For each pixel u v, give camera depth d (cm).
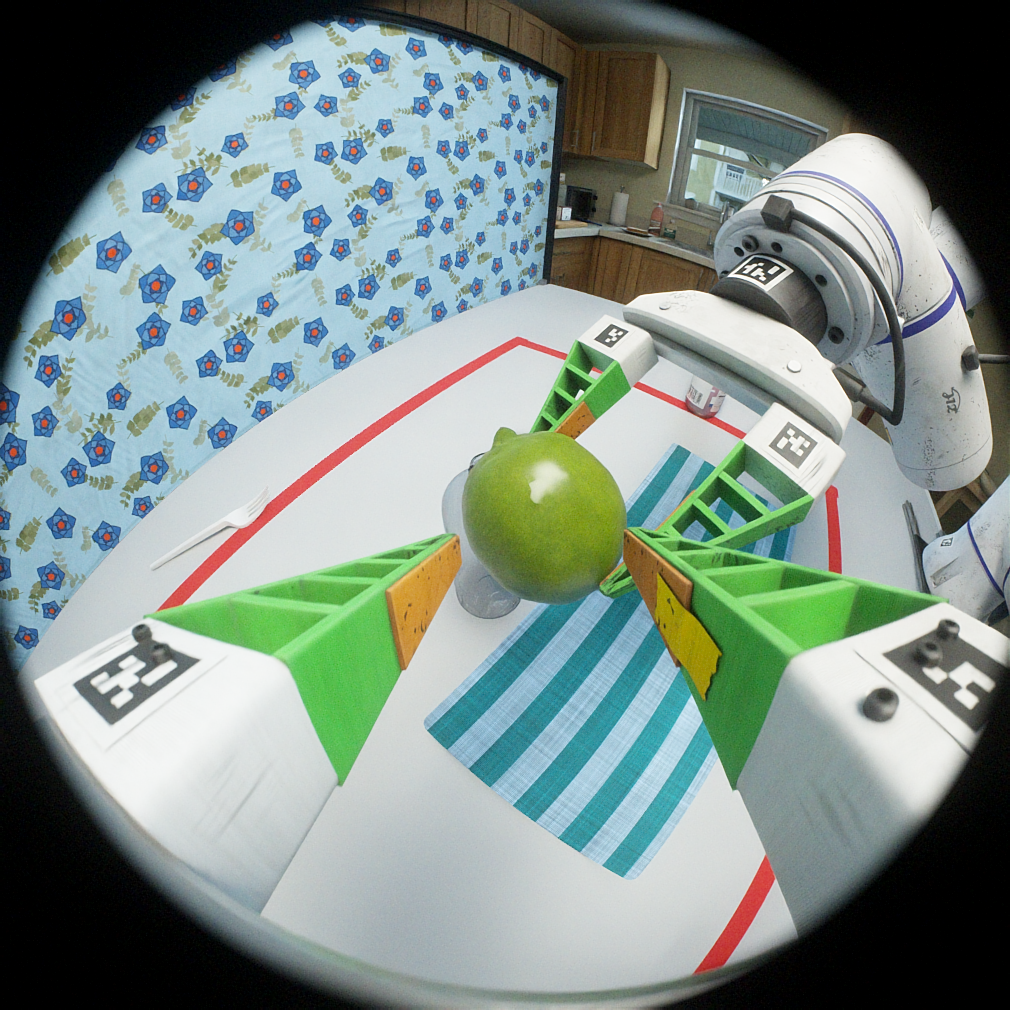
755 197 10.2
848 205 6.7
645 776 22.1
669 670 28.2
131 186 12.4
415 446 45.9
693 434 50.9
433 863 17.2
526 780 22.2
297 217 35.0
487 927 13.6
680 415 54.0
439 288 68.2
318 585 5.7
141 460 32.5
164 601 28.2
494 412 51.2
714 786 20.8
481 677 27.8
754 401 11.3
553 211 79.5
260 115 18.9
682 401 56.9
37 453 16.3
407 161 41.9
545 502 10.4
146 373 28.5
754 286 10.2
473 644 29.8
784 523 9.7
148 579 29.6
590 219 189.6
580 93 104.1
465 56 29.9
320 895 13.5
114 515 30.4
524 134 54.9
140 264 20.1
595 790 21.6
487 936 12.9
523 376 58.4
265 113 19.1
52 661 17.5
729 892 13.5
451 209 56.8
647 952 10.8
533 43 65.3
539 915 14.4
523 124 52.4
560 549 10.6
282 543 35.1
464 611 31.8
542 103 50.5
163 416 33.5
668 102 101.9
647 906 14.2
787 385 9.6
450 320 74.8
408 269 58.6
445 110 38.2
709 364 12.7
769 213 8.3
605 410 16.4
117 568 29.5
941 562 27.3
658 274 148.2
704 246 160.3
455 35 23.9
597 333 16.2
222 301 33.6
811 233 7.8
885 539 38.5
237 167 22.5
